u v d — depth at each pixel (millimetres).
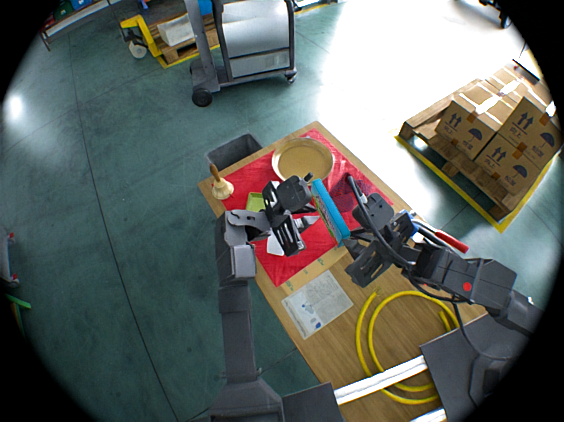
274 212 441
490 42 2891
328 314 723
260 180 978
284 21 1962
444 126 1777
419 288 347
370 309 723
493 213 1623
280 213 446
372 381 602
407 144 1995
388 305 726
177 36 2687
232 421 304
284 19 1949
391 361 648
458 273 308
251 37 2010
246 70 2251
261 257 820
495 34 3038
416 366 615
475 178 1635
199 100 2268
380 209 370
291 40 2108
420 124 1928
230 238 394
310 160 1007
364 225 381
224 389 316
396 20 3143
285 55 2226
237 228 409
